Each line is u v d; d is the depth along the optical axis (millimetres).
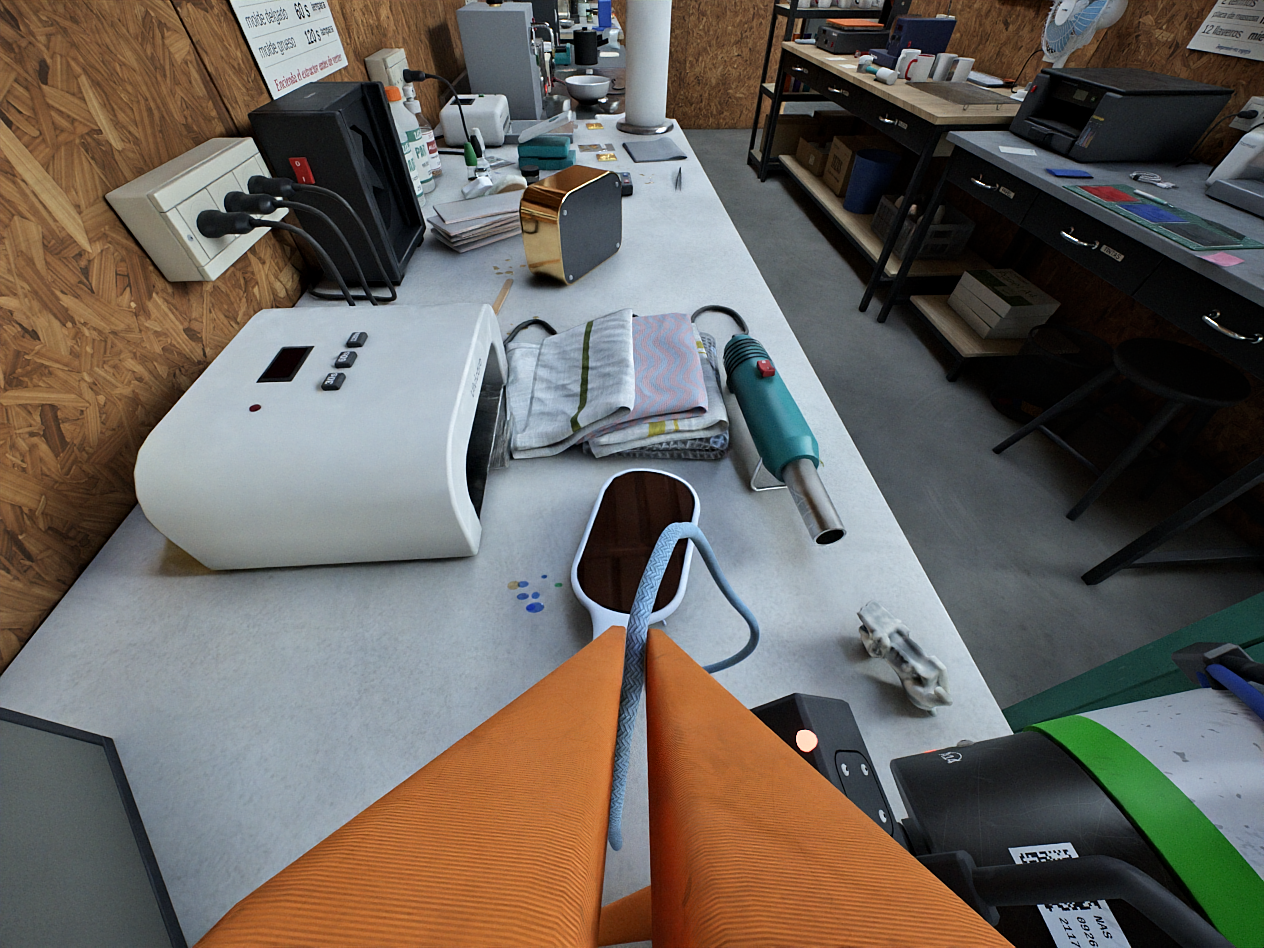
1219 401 1187
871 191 2603
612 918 189
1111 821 127
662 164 981
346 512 296
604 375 435
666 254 694
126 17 395
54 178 337
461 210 692
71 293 344
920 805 150
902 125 1943
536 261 610
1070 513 1477
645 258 685
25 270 317
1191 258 1039
